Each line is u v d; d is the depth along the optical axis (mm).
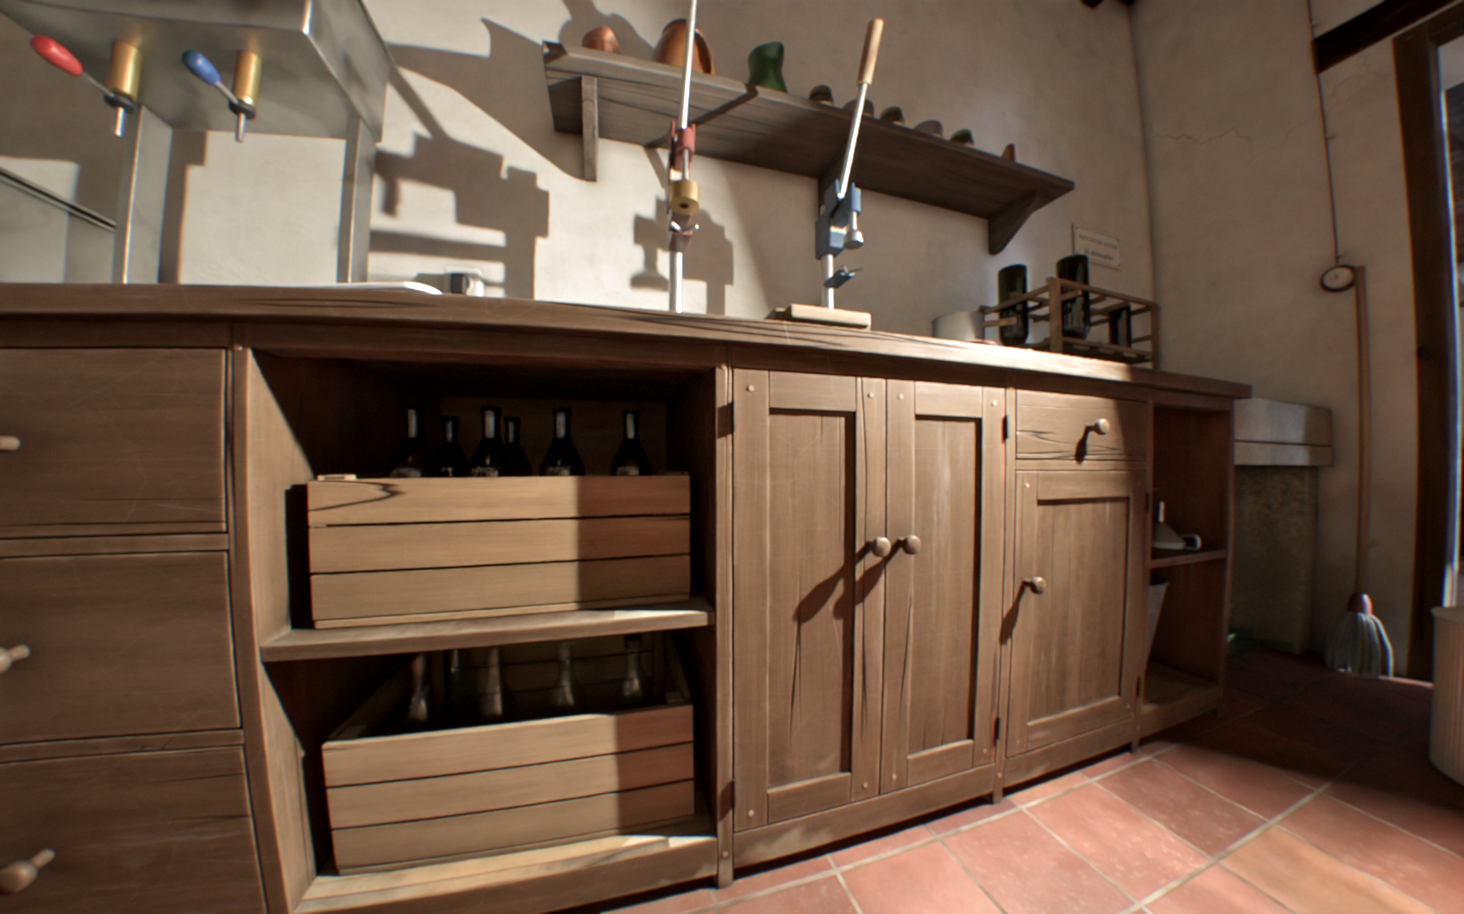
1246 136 1360
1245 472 1363
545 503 568
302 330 440
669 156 825
